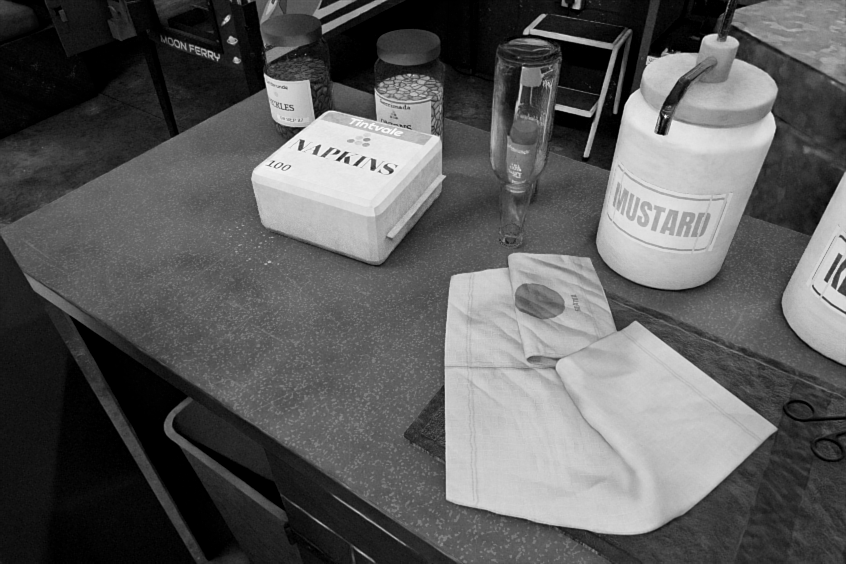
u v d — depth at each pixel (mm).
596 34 2471
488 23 2962
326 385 586
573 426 543
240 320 648
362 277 693
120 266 712
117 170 855
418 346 619
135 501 811
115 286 688
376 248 682
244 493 947
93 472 714
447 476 511
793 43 1001
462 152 877
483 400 563
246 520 1106
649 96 574
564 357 572
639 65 2143
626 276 677
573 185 816
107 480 743
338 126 764
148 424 1078
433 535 481
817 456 518
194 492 1257
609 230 673
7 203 2387
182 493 1227
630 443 510
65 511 664
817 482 504
